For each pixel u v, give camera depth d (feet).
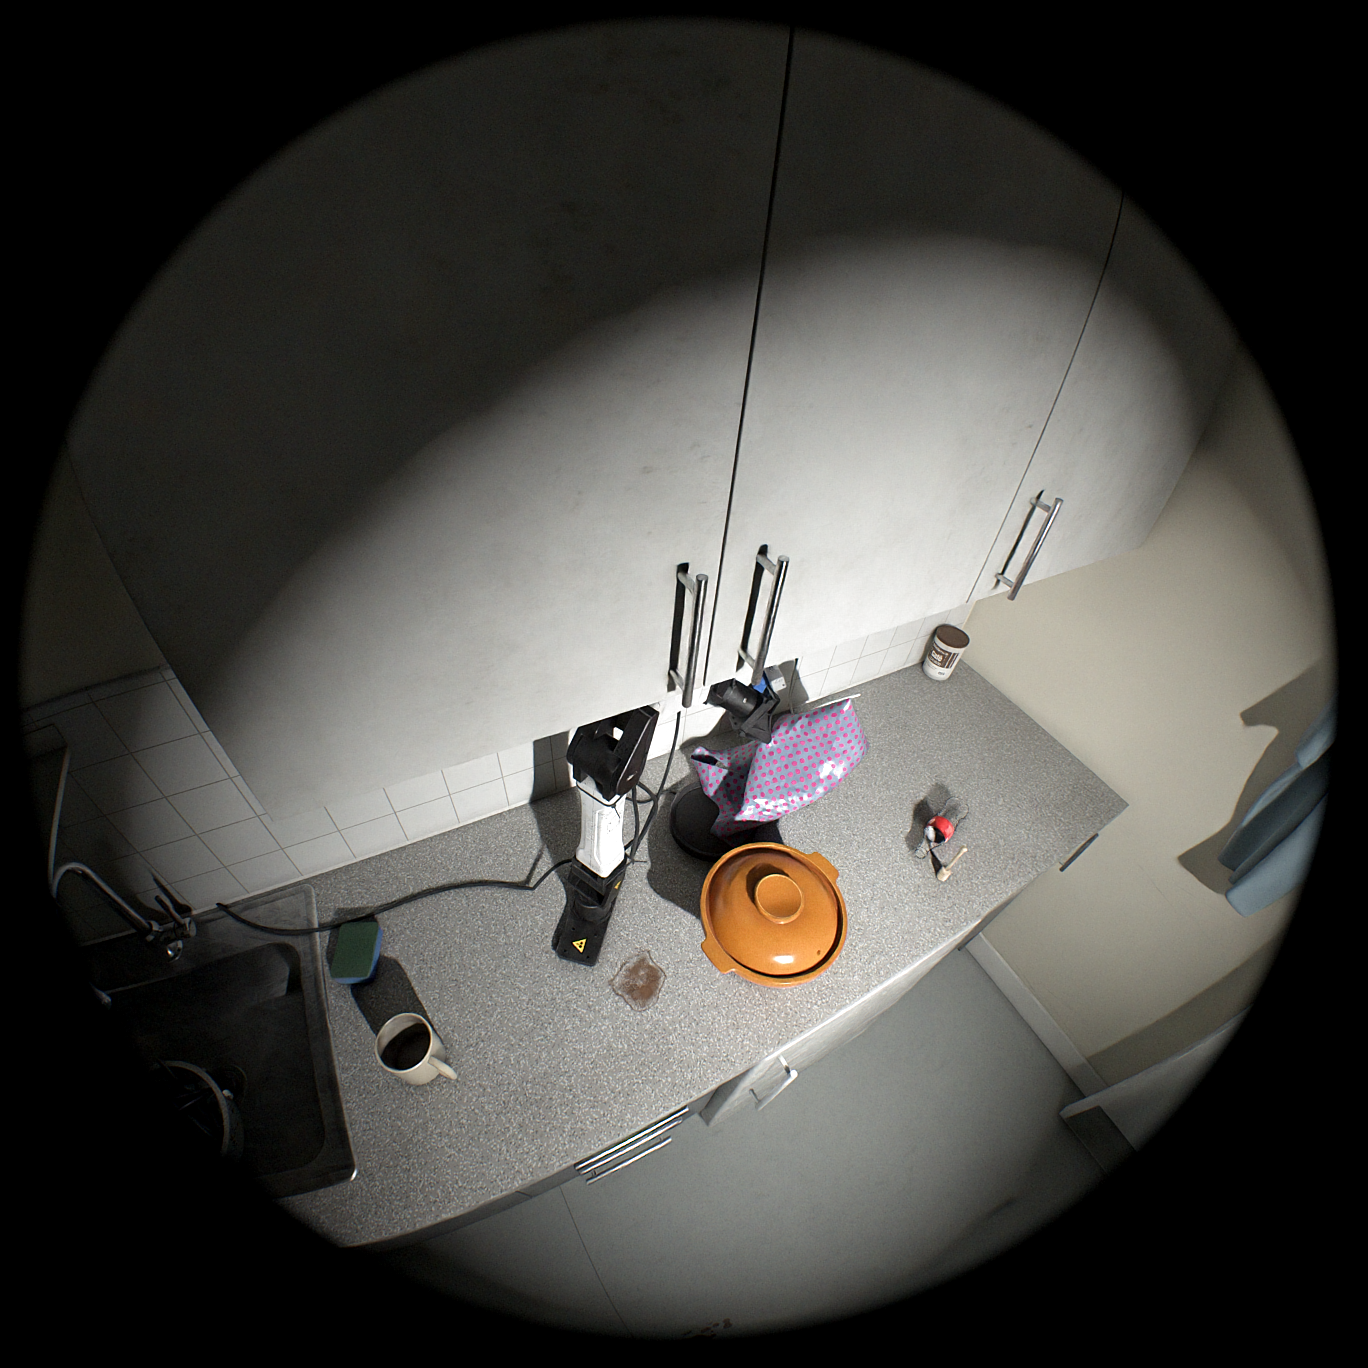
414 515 1.325
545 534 1.524
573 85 0.910
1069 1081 5.178
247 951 2.919
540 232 1.069
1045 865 3.728
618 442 1.454
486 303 1.111
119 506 0.991
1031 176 1.443
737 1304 3.796
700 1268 4.020
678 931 3.268
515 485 1.399
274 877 3.173
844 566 2.215
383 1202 2.165
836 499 1.958
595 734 2.484
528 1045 2.760
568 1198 4.360
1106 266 1.819
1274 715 3.125
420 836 3.557
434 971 2.983
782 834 3.797
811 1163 4.672
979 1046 5.466
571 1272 3.925
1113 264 1.825
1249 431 2.842
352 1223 2.062
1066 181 1.498
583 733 2.503
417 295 1.042
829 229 1.326
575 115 0.951
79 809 2.274
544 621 1.706
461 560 1.457
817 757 3.555
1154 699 3.876
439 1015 2.820
